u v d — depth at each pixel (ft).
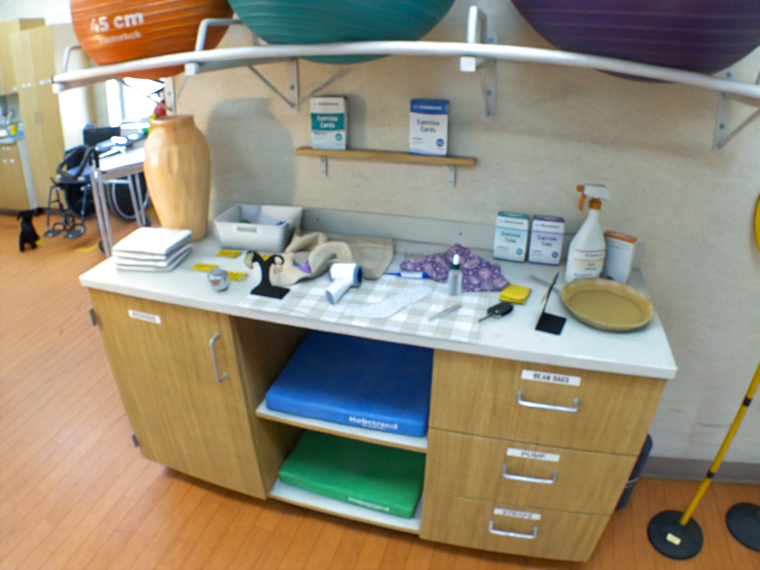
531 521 4.171
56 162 13.957
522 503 4.093
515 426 3.739
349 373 4.917
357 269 4.117
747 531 4.490
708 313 4.572
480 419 3.799
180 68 3.743
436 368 3.699
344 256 4.502
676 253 4.433
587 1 2.248
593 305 3.871
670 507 5.107
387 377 4.863
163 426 5.058
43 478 5.357
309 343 5.385
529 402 3.480
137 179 12.874
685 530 4.561
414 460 5.369
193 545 4.810
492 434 3.833
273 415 4.626
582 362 3.289
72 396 6.925
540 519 4.131
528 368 3.484
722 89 2.379
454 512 4.366
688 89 3.755
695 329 4.689
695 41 2.162
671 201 4.243
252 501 5.459
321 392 4.648
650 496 5.313
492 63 3.982
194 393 4.628
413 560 4.784
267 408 4.714
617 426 3.489
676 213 4.273
